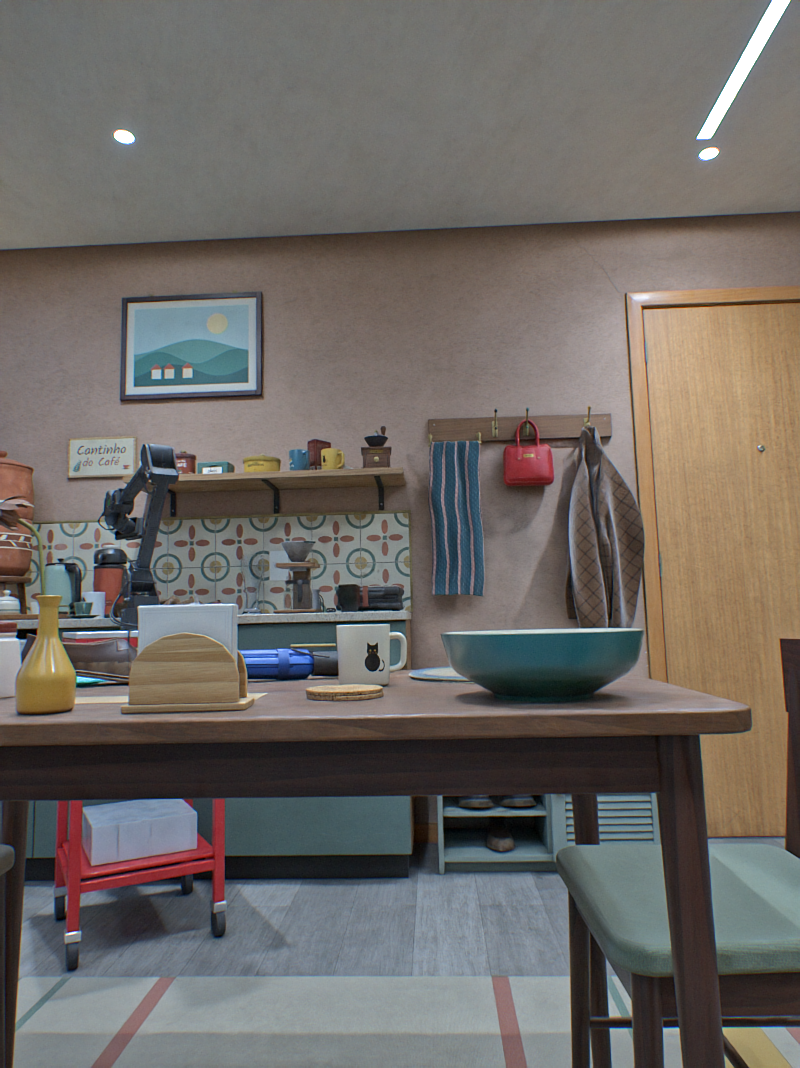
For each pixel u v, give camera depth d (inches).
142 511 120.57
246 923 83.18
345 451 120.12
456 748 32.27
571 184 110.91
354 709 32.35
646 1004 33.71
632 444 117.96
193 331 123.36
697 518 116.12
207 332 123.21
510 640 32.04
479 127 97.57
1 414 123.78
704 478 116.82
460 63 86.27
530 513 117.42
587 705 31.79
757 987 34.00
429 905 87.17
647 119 96.78
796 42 84.29
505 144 101.20
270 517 119.01
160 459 84.18
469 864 98.64
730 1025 46.61
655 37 83.08
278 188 110.17
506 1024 60.92
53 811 97.43
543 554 116.54
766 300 119.26
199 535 119.22
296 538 118.39
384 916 84.23
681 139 101.02
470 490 115.20
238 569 118.23
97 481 121.55
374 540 117.72
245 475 110.33
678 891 30.77
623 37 82.97
